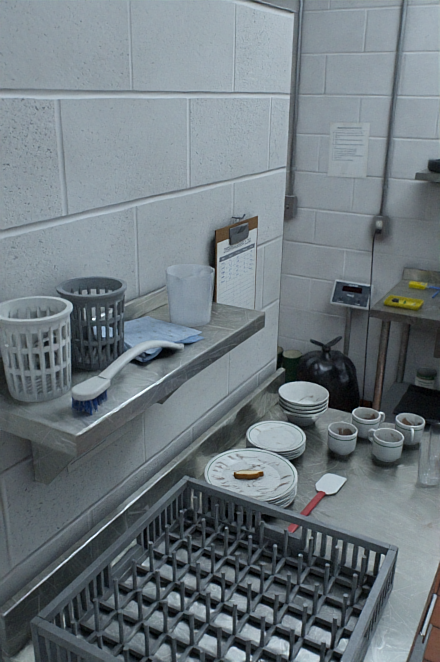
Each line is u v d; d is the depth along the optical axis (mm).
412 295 3055
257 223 1680
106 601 1224
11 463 1060
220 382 1709
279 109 1710
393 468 1673
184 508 1468
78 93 1034
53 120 997
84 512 1270
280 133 1745
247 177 1620
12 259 977
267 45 1580
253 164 1636
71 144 1042
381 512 1496
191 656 1107
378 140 3215
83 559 1234
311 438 1813
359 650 1068
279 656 1012
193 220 1427
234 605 1109
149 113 1210
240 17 1440
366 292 3404
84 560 1238
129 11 1106
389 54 3064
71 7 986
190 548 1289
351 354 3665
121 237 1207
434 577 1298
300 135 3410
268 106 1649
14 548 1107
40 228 1017
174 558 1234
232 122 1498
